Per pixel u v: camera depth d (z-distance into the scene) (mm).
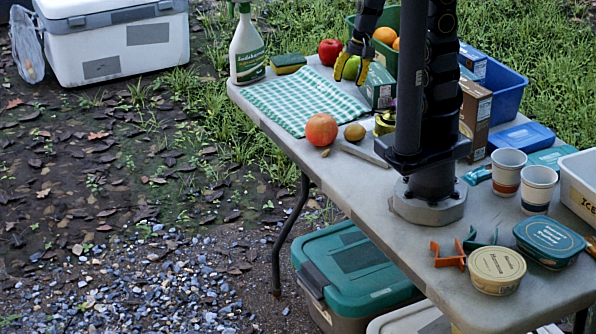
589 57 4204
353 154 2230
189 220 3236
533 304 1760
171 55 4235
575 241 1856
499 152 2073
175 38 4197
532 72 4131
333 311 2532
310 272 2584
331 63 2624
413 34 1696
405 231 1963
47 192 3413
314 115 2250
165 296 2922
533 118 3860
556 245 1846
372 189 2100
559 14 4467
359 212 2026
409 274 1882
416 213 1967
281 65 2578
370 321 2557
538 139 2222
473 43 4462
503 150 2074
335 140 2287
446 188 1967
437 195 1968
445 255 1891
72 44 3992
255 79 2553
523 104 3835
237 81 2530
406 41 1708
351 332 2564
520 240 1869
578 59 4337
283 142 2301
